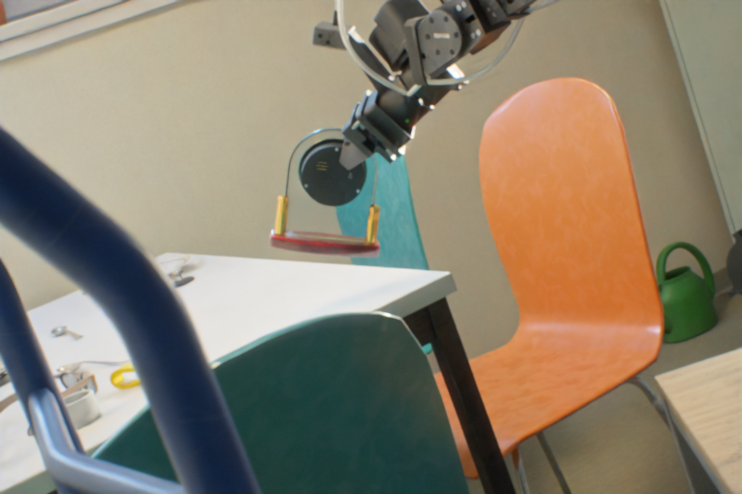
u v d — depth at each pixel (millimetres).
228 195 2700
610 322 1919
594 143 1846
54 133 2524
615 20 3172
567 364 1915
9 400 1529
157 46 2619
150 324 387
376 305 1432
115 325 392
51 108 2520
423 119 2920
